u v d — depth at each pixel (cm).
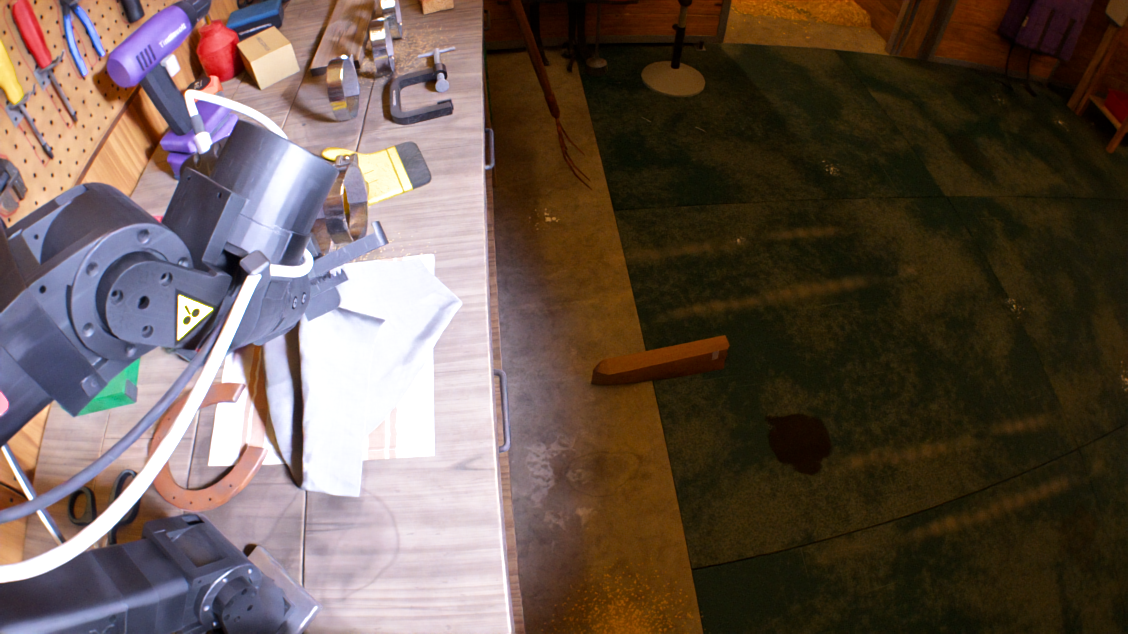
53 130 48.4
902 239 187.6
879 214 194.8
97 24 54.2
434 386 52.4
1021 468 134.2
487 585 41.8
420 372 53.0
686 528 129.2
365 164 70.1
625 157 207.3
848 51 271.6
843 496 133.0
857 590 118.0
